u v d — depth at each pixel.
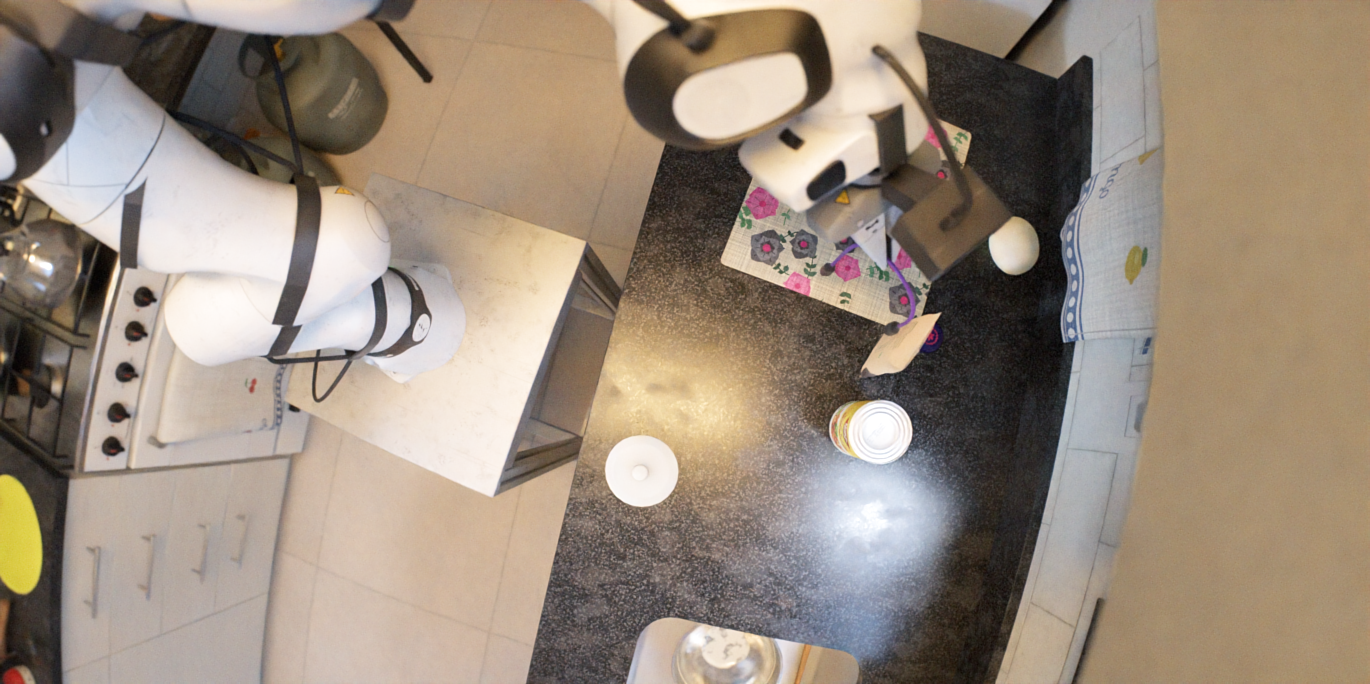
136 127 0.283
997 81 0.820
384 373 0.802
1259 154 0.121
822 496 0.739
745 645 0.887
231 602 1.281
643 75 0.281
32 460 0.720
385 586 1.561
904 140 0.343
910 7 0.275
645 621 0.716
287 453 1.458
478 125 1.747
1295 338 0.103
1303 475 0.093
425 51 1.784
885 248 0.489
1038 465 0.676
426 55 1.782
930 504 0.738
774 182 0.359
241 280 0.427
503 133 1.744
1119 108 0.663
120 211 0.292
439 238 0.829
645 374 0.757
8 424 0.730
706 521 0.734
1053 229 0.772
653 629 0.893
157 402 0.956
